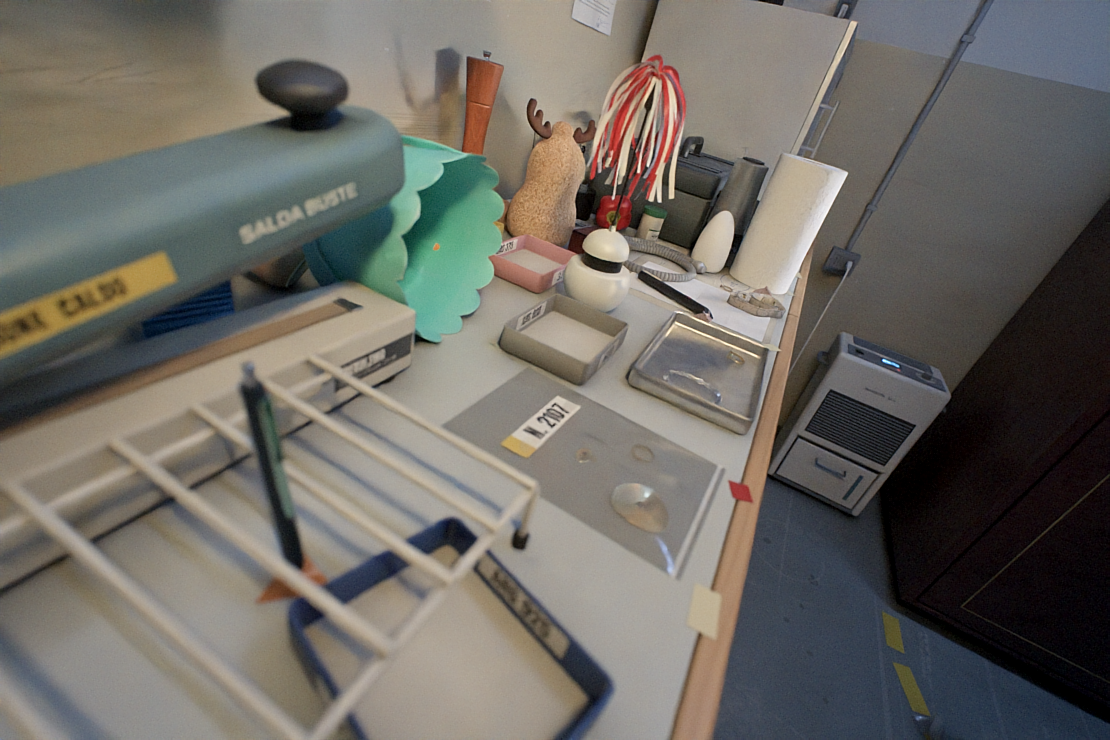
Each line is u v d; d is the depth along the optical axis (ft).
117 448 0.828
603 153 1.974
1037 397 4.459
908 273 5.884
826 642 4.655
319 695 0.777
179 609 0.856
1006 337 5.453
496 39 2.822
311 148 0.987
